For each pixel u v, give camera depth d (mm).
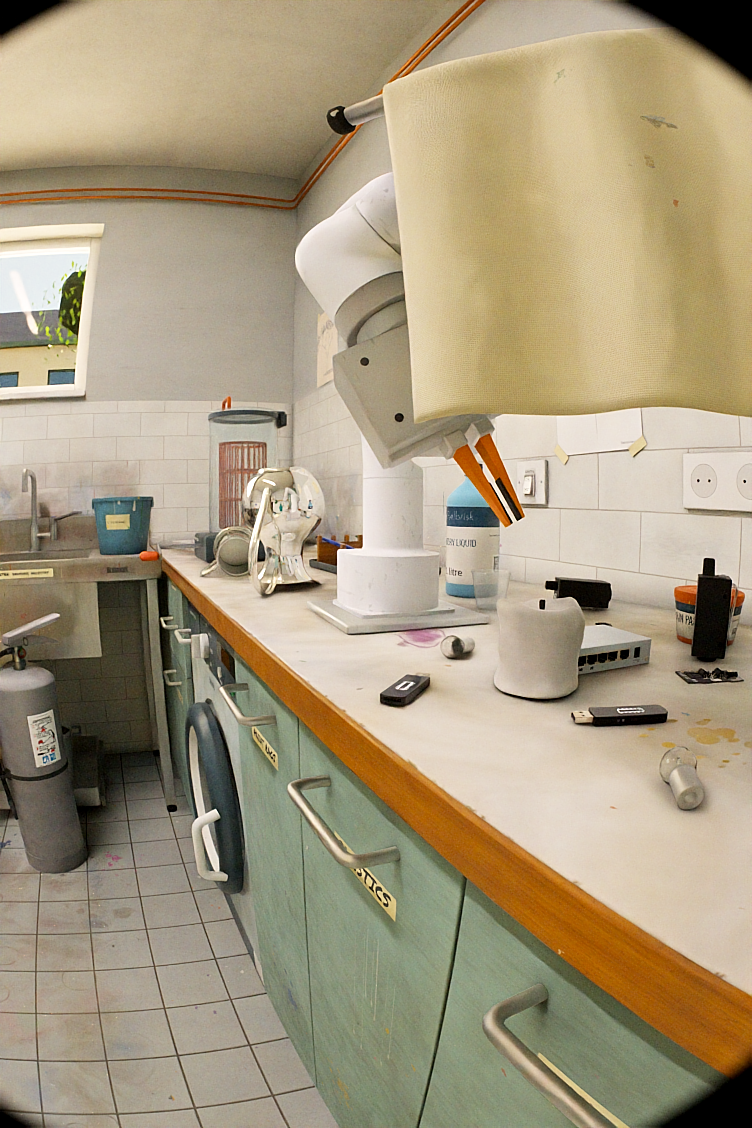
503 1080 236
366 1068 442
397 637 662
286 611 826
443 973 310
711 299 186
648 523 839
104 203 2008
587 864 209
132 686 2327
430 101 238
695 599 562
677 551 786
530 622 425
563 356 240
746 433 644
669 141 176
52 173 1876
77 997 905
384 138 1522
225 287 2286
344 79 1522
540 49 196
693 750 308
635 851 212
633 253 193
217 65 1379
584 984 194
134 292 2137
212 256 2242
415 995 345
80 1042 766
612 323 211
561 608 454
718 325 187
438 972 316
